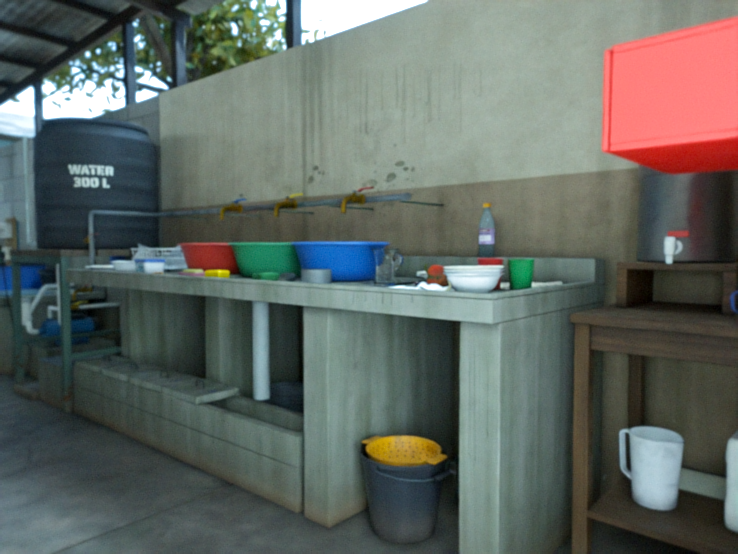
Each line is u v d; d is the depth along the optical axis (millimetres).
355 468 1970
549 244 2151
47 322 4057
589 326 1519
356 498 1979
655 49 732
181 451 2479
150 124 4058
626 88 756
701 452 1849
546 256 2161
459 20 2369
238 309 2758
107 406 2937
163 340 3418
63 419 3093
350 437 1945
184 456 2464
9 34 4943
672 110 721
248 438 2158
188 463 2446
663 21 1871
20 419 3100
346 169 2824
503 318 1447
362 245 2119
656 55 731
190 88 3702
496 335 1443
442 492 2156
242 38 8668
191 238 3771
